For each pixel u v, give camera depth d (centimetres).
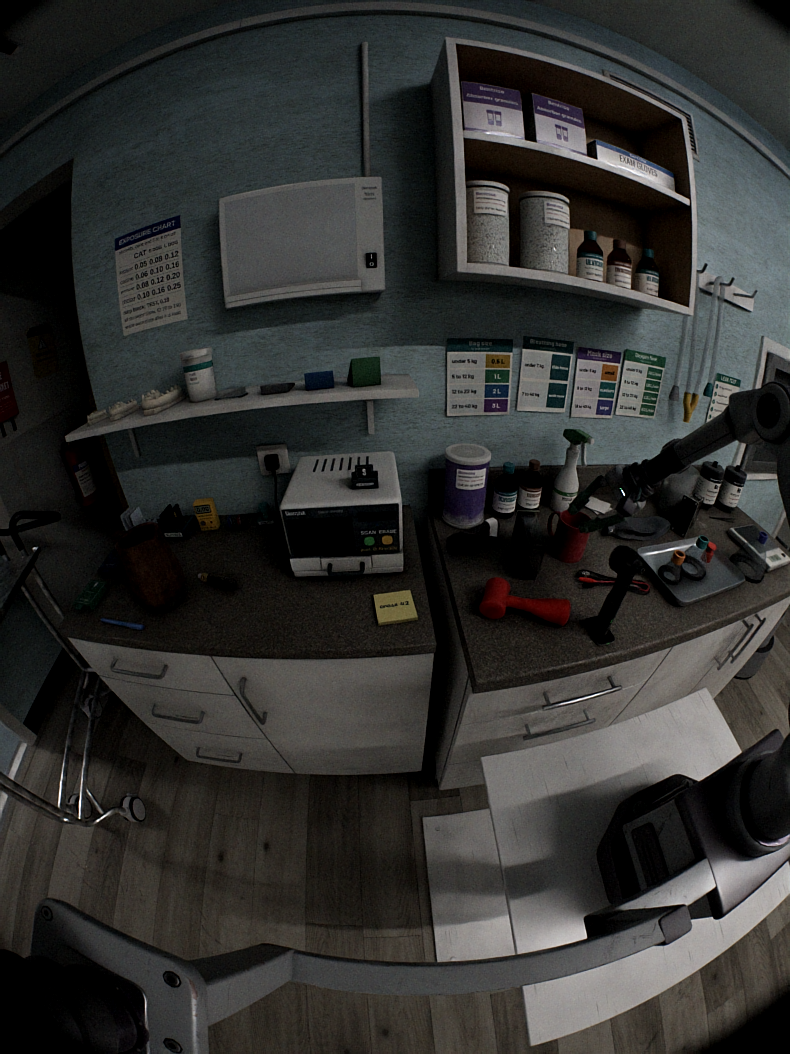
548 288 69.1
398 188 59.2
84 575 162.2
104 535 185.6
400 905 66.2
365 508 67.0
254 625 64.5
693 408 82.3
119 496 177.4
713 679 81.3
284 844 84.0
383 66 39.2
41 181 37.1
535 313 76.1
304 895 67.8
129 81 26.8
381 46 34.9
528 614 64.1
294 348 78.0
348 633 63.3
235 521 94.3
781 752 13.8
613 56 27.6
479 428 91.8
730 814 15.0
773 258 56.7
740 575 62.6
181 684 68.3
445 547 83.2
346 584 74.8
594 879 25.3
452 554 80.9
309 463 82.6
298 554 71.7
